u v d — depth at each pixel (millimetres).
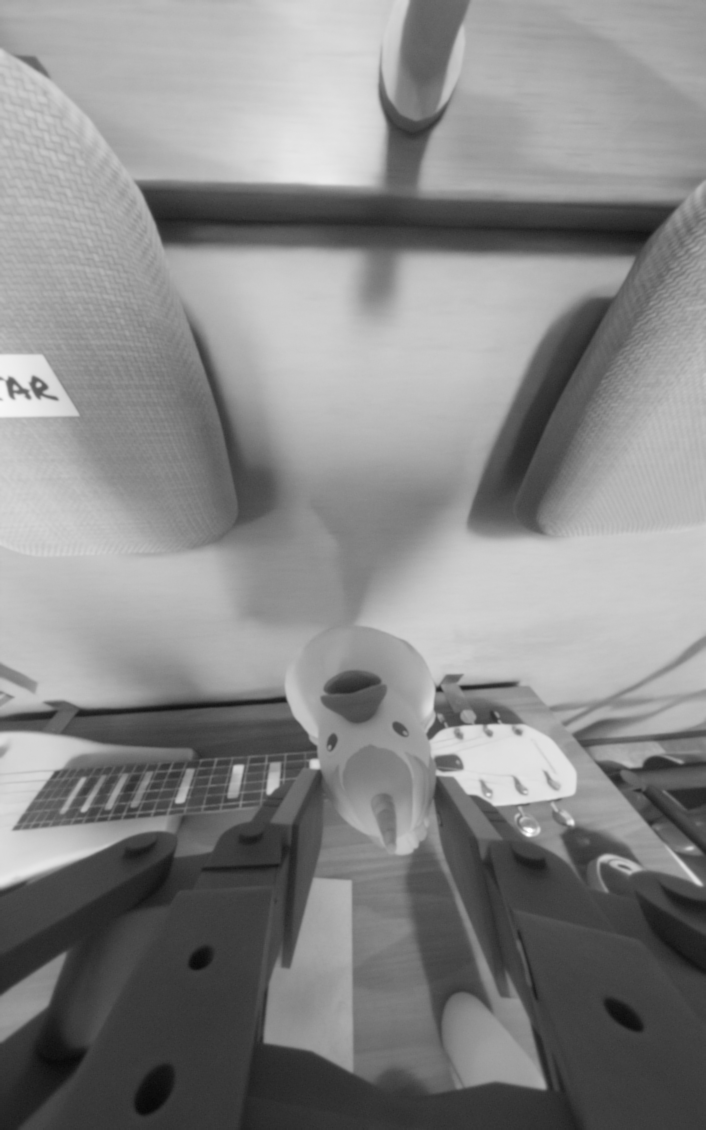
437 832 288
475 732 345
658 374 97
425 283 120
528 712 406
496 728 350
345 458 173
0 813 282
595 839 282
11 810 284
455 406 156
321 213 100
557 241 114
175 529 126
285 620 294
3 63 52
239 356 133
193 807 267
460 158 89
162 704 434
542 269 119
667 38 77
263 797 282
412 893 251
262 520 201
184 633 298
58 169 60
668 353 93
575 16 74
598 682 503
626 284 100
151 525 124
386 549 231
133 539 128
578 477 126
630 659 436
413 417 159
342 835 287
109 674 352
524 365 144
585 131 87
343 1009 201
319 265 114
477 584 273
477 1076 149
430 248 113
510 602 299
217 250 109
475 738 332
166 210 98
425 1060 185
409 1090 177
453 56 74
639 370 98
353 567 243
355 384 145
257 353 133
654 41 78
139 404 90
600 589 294
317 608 283
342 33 74
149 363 85
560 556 252
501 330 133
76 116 60
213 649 326
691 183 96
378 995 206
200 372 101
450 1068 175
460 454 176
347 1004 203
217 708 418
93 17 70
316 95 80
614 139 88
